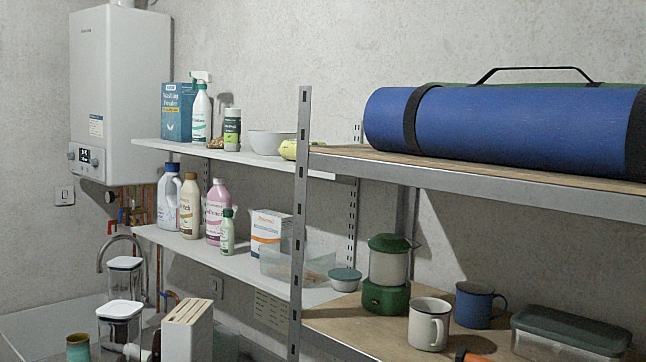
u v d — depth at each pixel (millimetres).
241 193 1838
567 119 684
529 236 1114
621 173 662
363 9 1397
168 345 1474
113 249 2524
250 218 1810
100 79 1944
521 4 1095
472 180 758
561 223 1065
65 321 2360
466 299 1034
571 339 862
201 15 1947
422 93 869
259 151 1482
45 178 2254
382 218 1395
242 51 1783
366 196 1430
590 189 646
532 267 1113
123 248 2557
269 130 1588
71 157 2133
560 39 1044
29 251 2244
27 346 2249
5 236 2168
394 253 1064
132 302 1477
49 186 2270
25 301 2259
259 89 1731
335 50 1478
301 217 1022
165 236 1815
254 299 1822
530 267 1116
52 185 2279
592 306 1032
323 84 1520
